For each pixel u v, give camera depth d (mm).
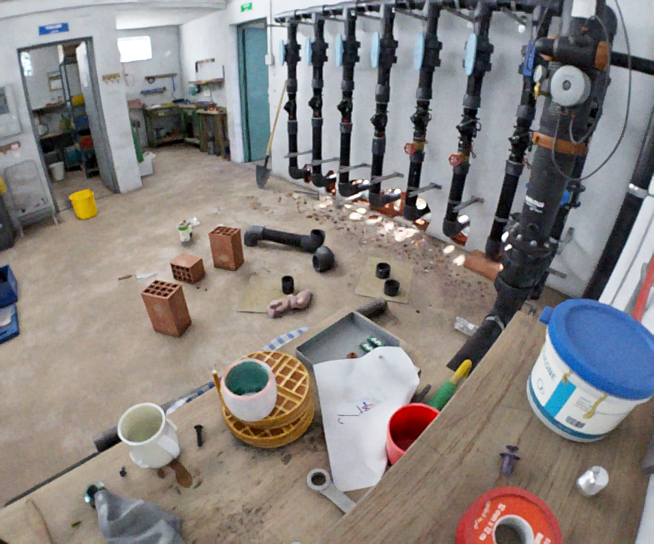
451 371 754
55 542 383
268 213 3514
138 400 1552
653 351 190
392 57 2450
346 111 3004
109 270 2547
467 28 2132
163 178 4611
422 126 2540
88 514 438
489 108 2304
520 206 2442
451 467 202
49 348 1780
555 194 1228
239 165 5096
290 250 2865
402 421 581
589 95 991
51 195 3476
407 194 2889
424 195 3054
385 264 2568
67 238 3032
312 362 770
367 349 794
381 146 2901
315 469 543
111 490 483
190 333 1989
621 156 1767
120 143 3804
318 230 2827
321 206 3698
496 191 2541
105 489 464
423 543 161
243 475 540
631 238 896
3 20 2176
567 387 200
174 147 6409
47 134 4877
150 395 1586
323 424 637
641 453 191
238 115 4802
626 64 756
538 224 1320
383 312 2212
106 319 2048
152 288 1911
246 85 4598
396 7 2207
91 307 2142
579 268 2261
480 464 202
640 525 147
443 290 2429
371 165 3053
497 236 2438
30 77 4327
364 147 3323
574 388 195
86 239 3010
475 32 1912
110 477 503
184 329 1994
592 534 151
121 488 490
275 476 543
